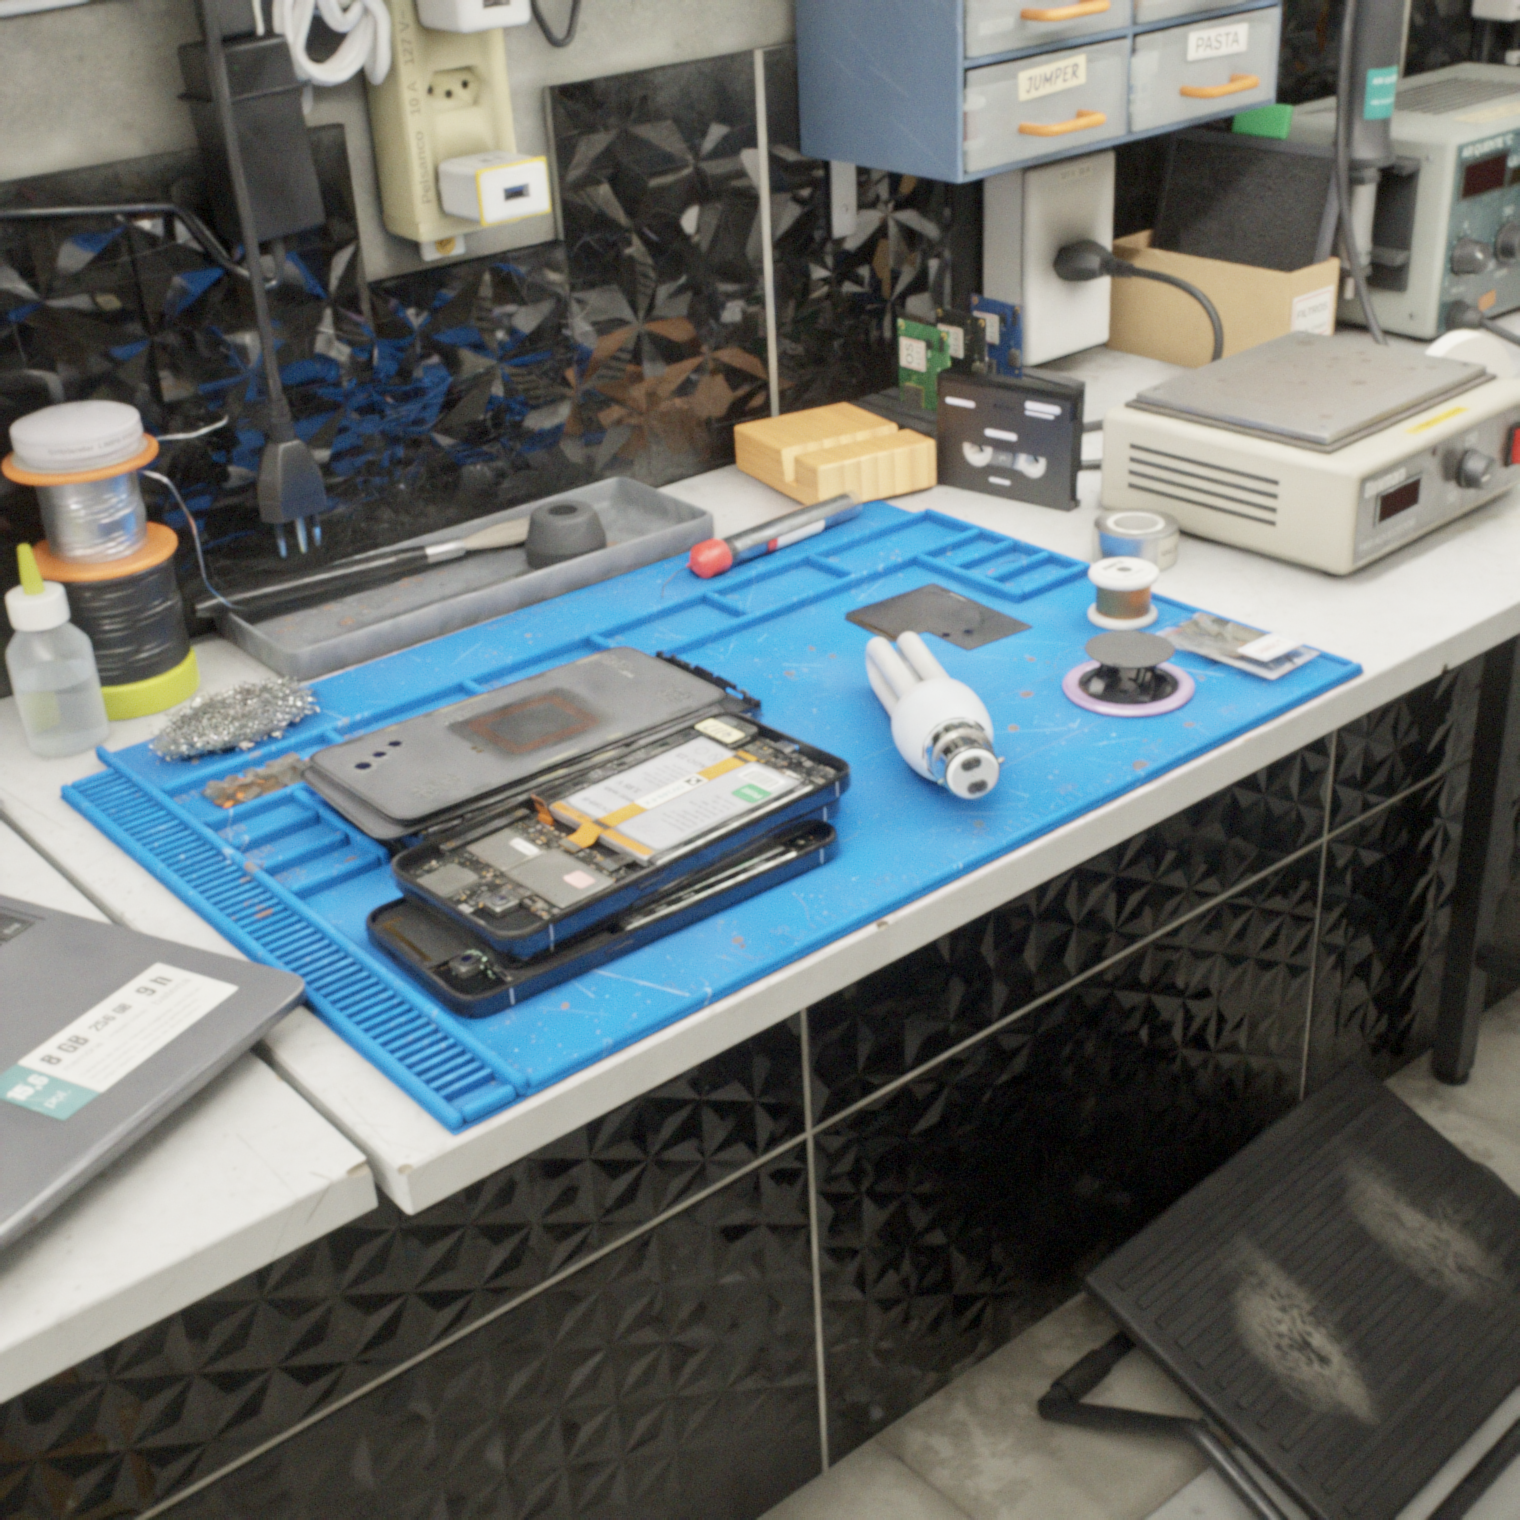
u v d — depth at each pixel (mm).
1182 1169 1784
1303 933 1784
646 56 1051
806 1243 1468
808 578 1001
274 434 920
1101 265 1212
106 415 864
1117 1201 1731
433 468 1042
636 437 1120
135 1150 626
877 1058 1449
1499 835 1850
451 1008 676
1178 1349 1515
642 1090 667
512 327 1043
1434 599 946
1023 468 1081
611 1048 655
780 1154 1416
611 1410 1389
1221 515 1000
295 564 1008
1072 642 917
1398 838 1837
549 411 1076
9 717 912
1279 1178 1655
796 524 1038
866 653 873
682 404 1132
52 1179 586
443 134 949
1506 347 1287
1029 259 1214
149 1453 1139
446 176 944
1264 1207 1626
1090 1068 1636
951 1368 1651
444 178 946
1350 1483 1466
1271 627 928
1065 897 1531
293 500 931
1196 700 858
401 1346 1238
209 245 916
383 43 904
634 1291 1362
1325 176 1220
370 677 923
